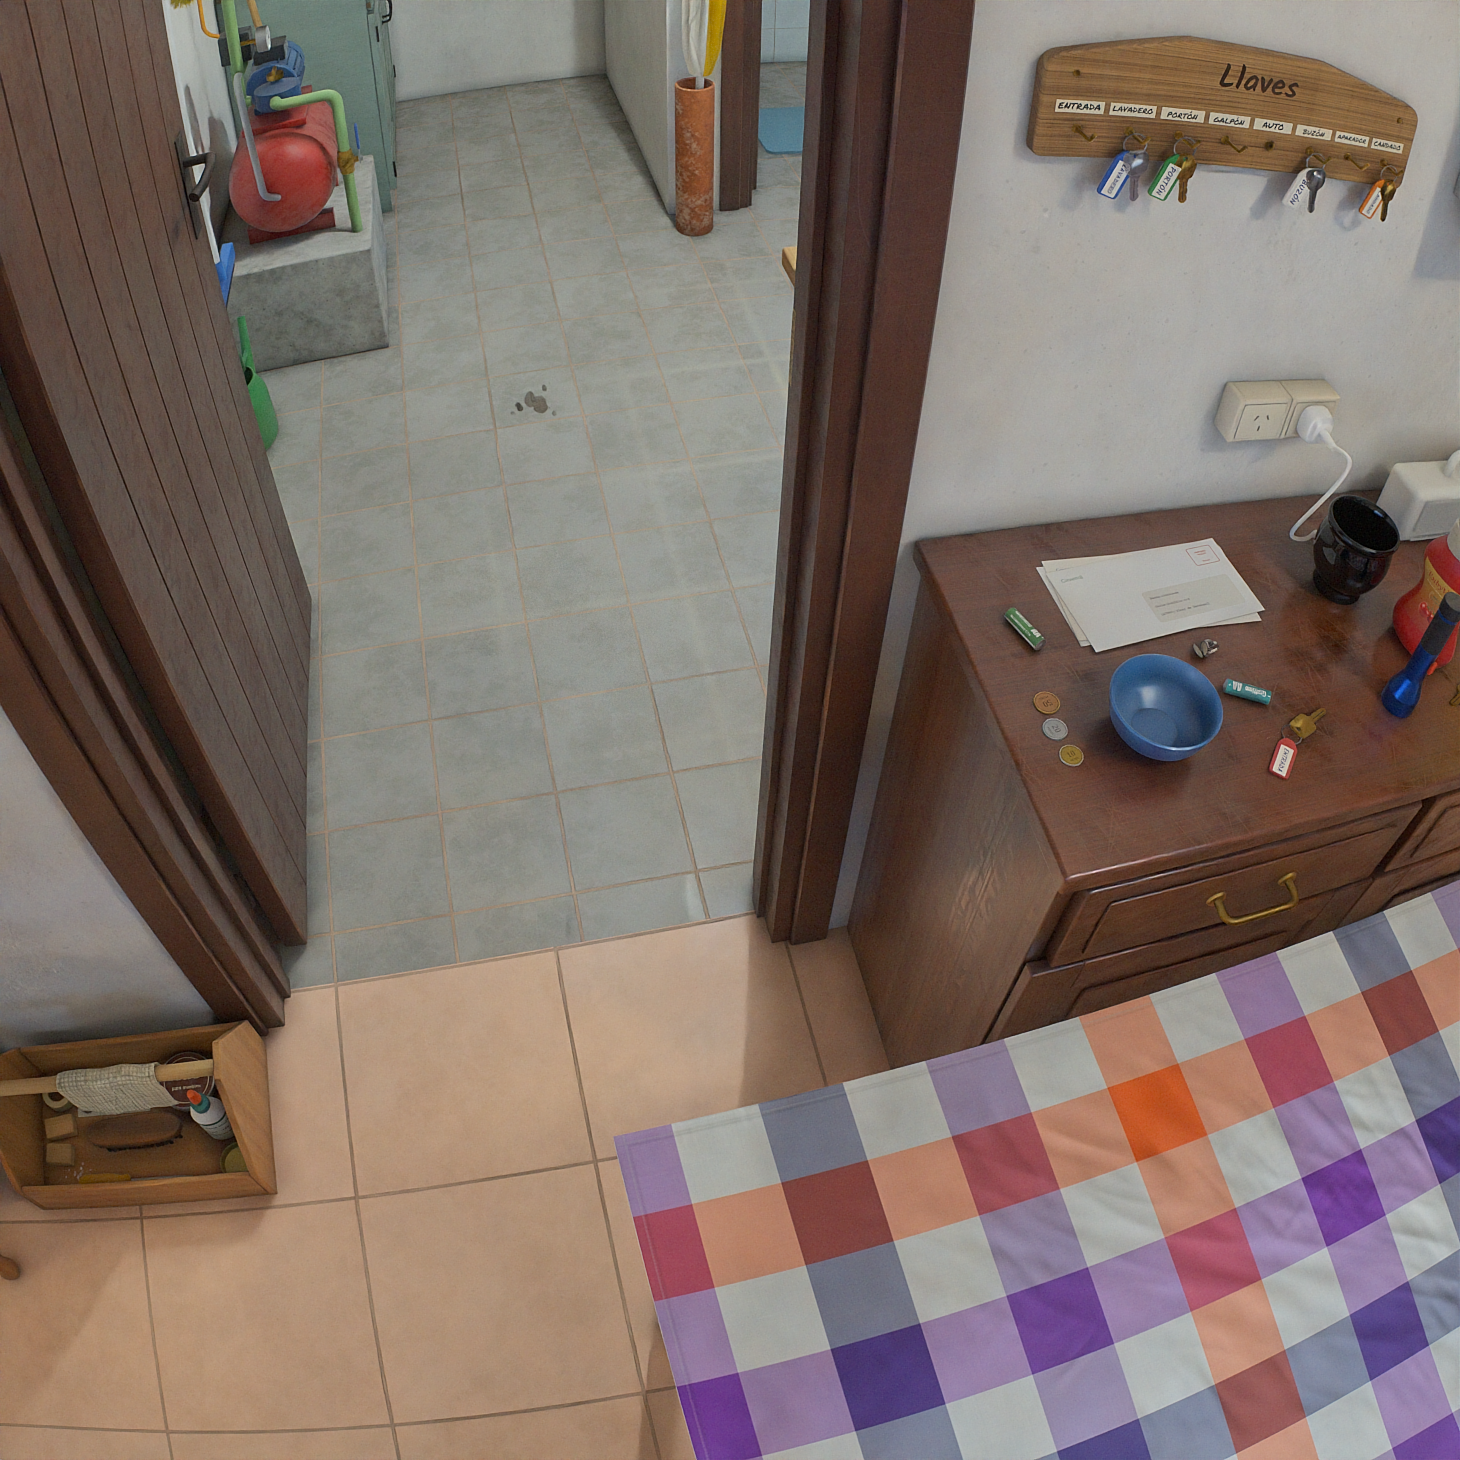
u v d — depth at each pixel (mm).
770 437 2655
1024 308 1040
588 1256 1611
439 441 2652
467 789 2090
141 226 1323
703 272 3077
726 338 2887
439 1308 1556
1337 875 1171
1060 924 1124
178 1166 1655
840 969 1887
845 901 1865
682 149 2982
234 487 1785
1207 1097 953
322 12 2740
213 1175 1568
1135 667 1099
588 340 2883
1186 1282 854
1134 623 1181
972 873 1291
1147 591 1208
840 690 1409
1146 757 1084
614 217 3266
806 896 1789
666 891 1972
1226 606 1198
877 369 1047
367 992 1856
